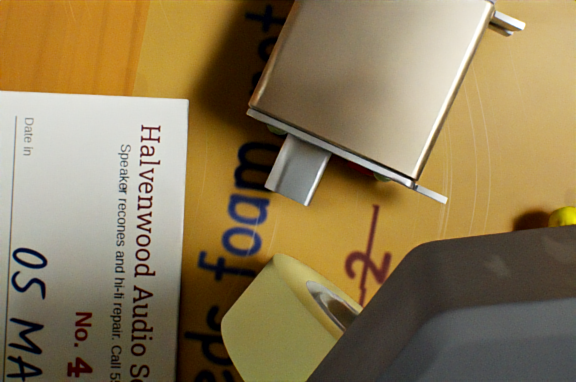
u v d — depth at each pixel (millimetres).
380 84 132
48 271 155
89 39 158
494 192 162
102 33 159
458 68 132
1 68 158
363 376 53
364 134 131
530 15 163
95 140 156
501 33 152
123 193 156
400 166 132
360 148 131
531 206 163
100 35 159
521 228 162
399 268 68
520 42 163
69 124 156
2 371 155
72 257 156
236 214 160
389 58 132
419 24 132
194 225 159
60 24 158
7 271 155
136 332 156
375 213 161
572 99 163
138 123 156
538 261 56
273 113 131
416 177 132
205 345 159
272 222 160
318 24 131
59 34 158
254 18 160
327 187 160
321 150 144
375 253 161
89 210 156
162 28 159
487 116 162
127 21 159
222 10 160
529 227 162
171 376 157
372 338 59
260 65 160
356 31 131
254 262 160
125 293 156
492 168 162
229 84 160
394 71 132
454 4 132
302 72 131
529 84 163
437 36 132
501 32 152
